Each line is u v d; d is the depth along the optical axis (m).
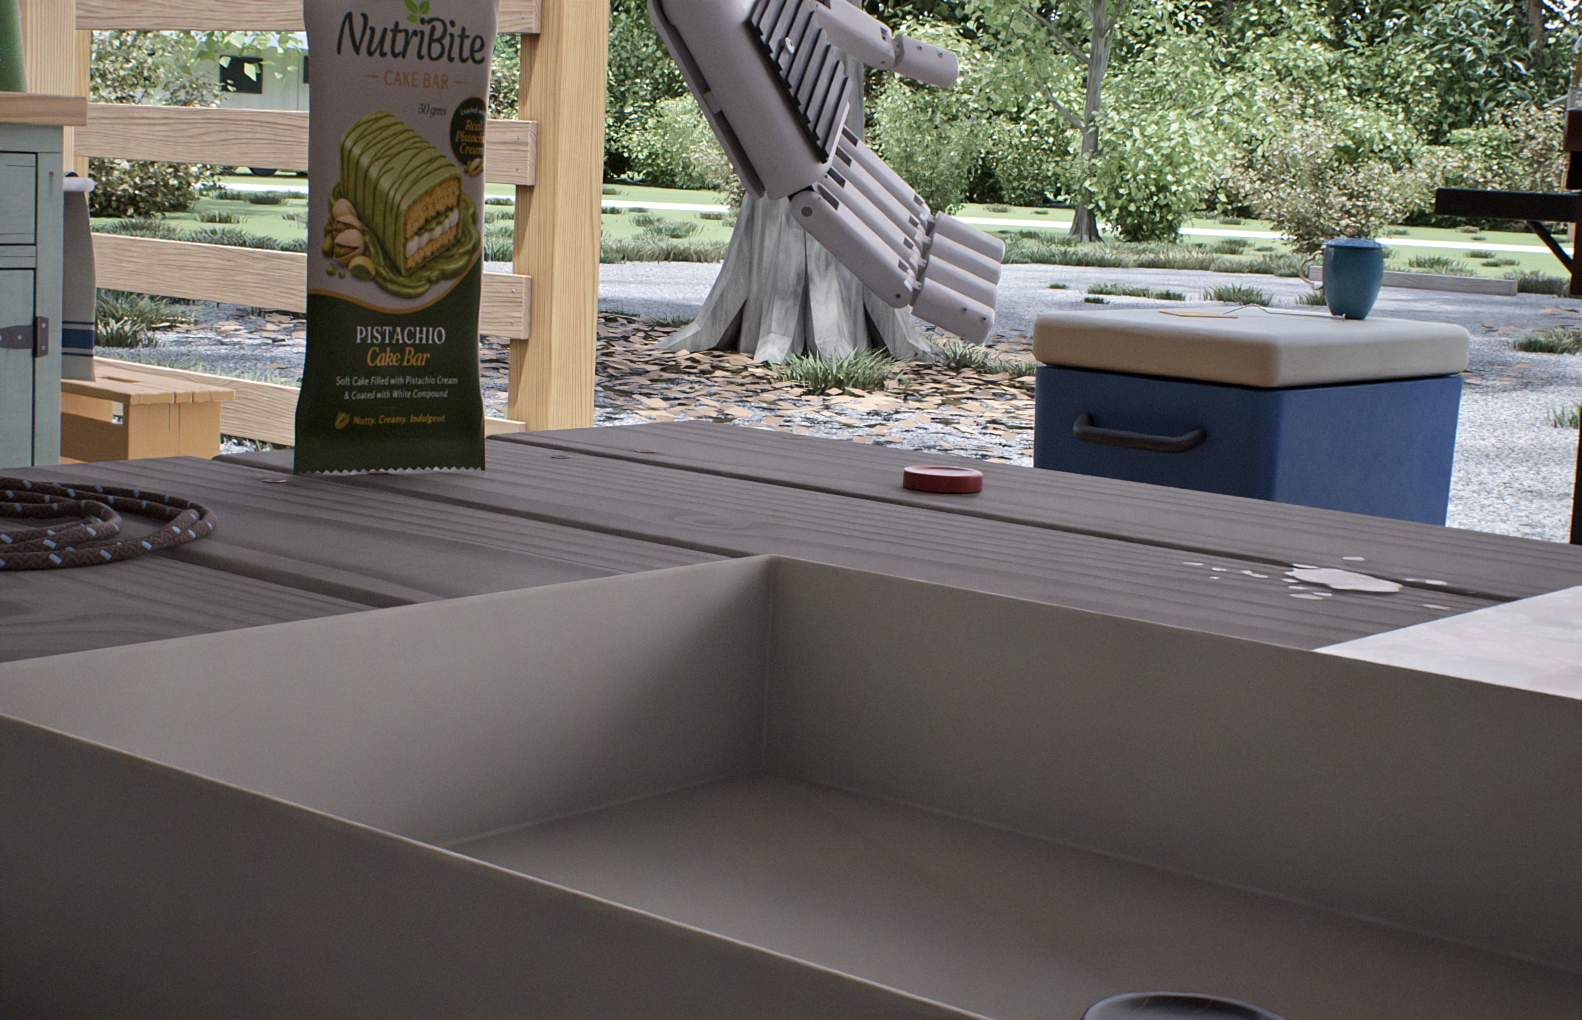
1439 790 0.411
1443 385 3.593
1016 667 0.463
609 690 0.466
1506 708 0.403
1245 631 0.702
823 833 0.458
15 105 3.572
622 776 0.472
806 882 0.426
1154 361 3.331
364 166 0.917
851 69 10.258
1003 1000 0.371
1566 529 6.649
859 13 0.988
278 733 0.406
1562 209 3.047
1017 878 0.435
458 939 0.278
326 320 0.917
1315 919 0.419
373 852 0.286
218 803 0.304
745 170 0.885
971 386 9.530
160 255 6.393
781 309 10.168
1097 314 3.450
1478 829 0.407
